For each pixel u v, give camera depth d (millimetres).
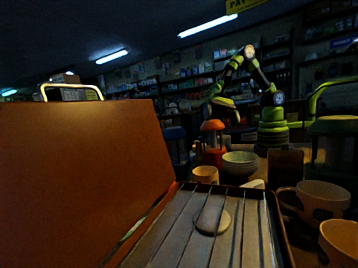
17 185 186
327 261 231
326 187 367
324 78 3509
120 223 294
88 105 286
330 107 3600
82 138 264
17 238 178
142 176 371
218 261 256
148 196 375
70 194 231
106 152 299
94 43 3665
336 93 3503
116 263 270
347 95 3438
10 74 5032
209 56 4439
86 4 2410
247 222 327
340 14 3166
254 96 4197
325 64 3449
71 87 270
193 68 4408
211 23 3055
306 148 814
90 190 258
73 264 218
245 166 536
